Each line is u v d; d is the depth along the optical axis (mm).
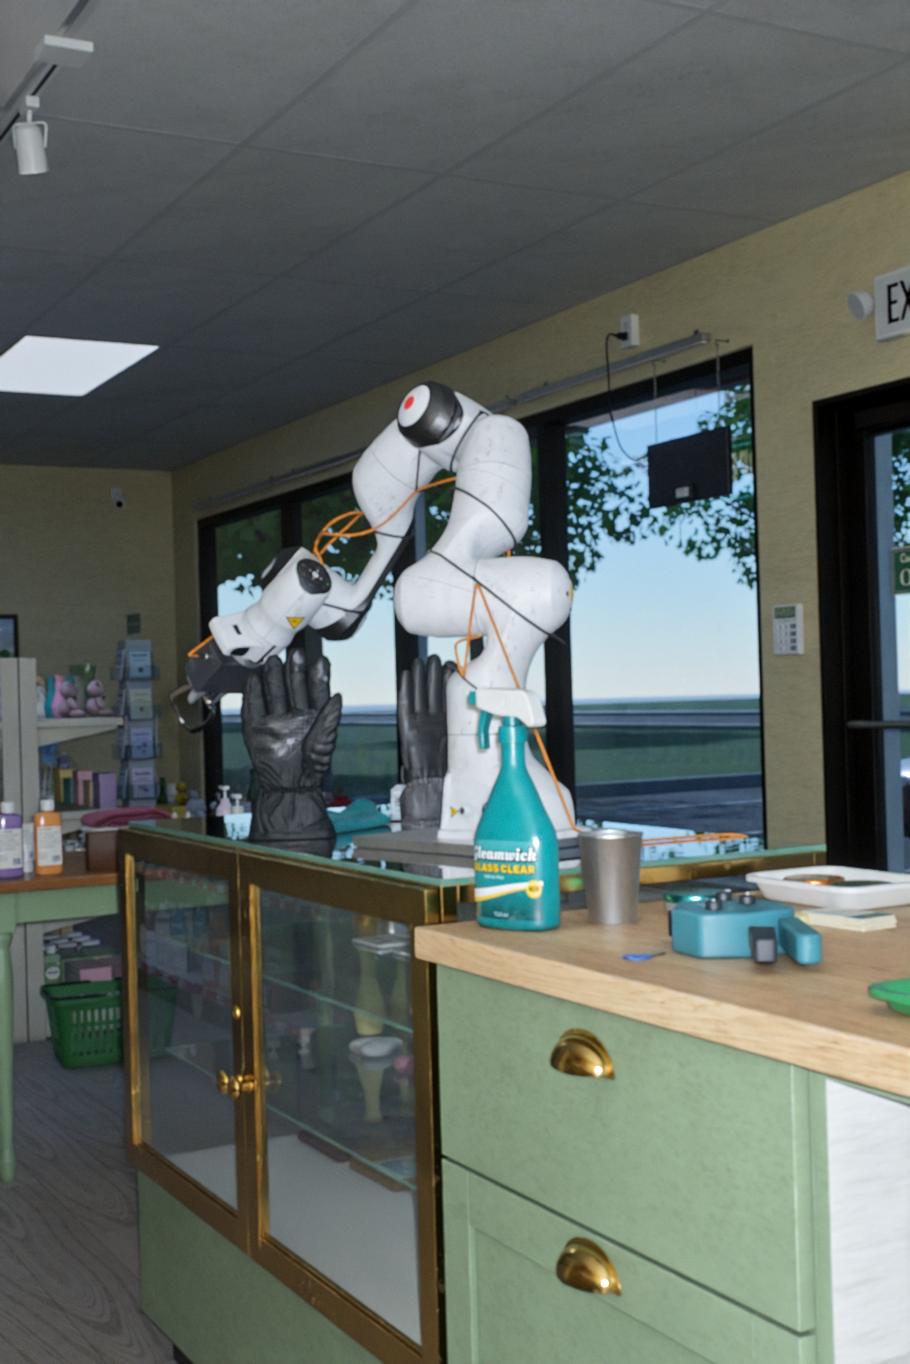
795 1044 1282
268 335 6653
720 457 5428
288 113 4129
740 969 1520
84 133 4228
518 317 6455
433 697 2572
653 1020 1450
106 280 5709
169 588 10473
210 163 4494
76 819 5830
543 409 6504
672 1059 1464
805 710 5166
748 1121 1371
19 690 5731
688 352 5661
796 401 5172
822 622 5086
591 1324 1606
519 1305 1728
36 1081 5127
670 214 5105
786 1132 1328
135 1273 3381
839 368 4994
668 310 5757
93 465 10156
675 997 1421
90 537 10233
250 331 6570
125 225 5057
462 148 4437
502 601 2246
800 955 1489
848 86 4045
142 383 7580
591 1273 1556
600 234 5307
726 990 1418
